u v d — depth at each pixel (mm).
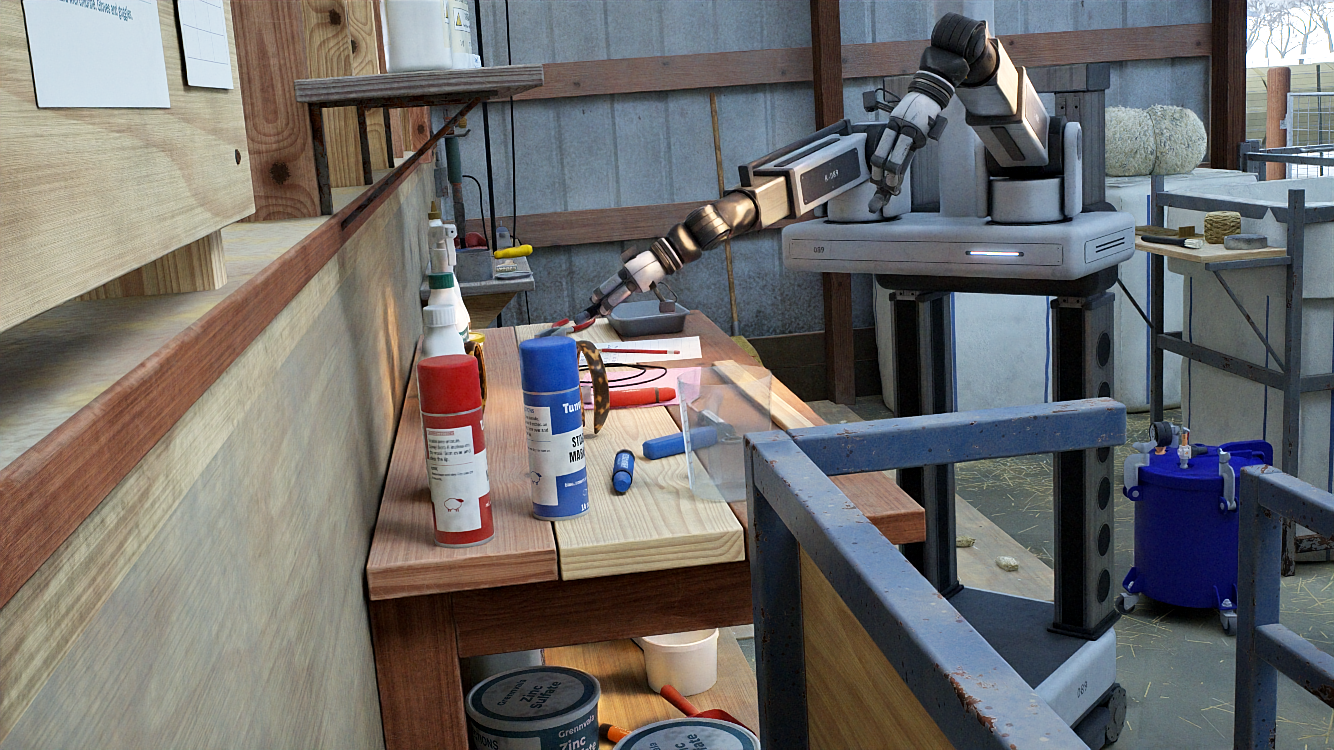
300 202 1449
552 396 1497
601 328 2794
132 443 562
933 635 768
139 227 606
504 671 2139
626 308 2846
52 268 478
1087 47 5855
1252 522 1269
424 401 1432
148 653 583
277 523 943
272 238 1215
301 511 1057
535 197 5706
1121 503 4296
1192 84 6023
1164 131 5372
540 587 1477
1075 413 1256
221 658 725
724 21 5680
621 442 1855
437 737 1491
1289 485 1215
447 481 1439
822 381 5968
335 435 1319
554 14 5577
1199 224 3871
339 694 1172
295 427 1065
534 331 2813
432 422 1430
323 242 1300
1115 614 2743
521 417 2044
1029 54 5824
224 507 770
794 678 1266
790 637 1257
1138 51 5891
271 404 964
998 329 5206
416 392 2280
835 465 1232
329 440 1270
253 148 1432
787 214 2345
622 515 1530
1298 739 2731
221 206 803
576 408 1516
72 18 527
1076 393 2578
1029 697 683
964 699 692
